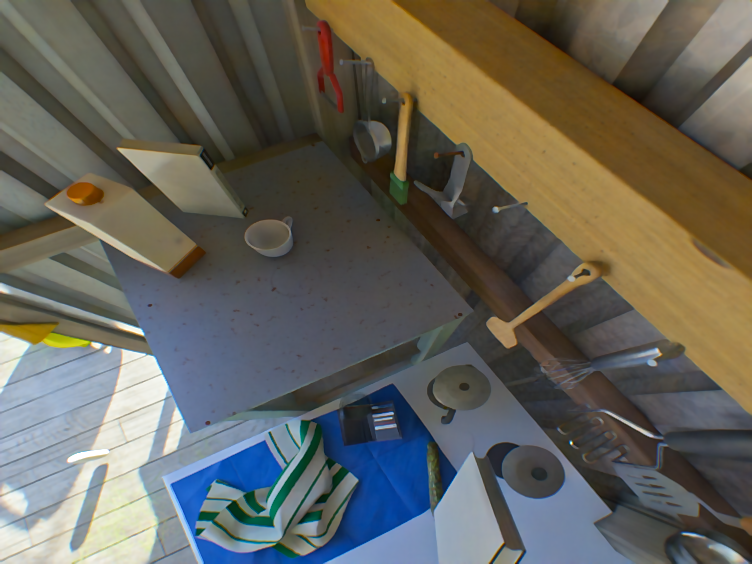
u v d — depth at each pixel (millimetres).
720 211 249
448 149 567
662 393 481
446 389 703
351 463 811
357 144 607
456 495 589
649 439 527
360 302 605
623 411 543
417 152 660
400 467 807
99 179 468
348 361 565
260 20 548
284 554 744
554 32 346
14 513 1560
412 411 854
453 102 366
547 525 758
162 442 1664
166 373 563
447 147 566
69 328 998
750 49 231
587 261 323
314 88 642
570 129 282
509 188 372
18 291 861
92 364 1819
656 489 464
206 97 620
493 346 975
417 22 343
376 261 635
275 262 639
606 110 289
